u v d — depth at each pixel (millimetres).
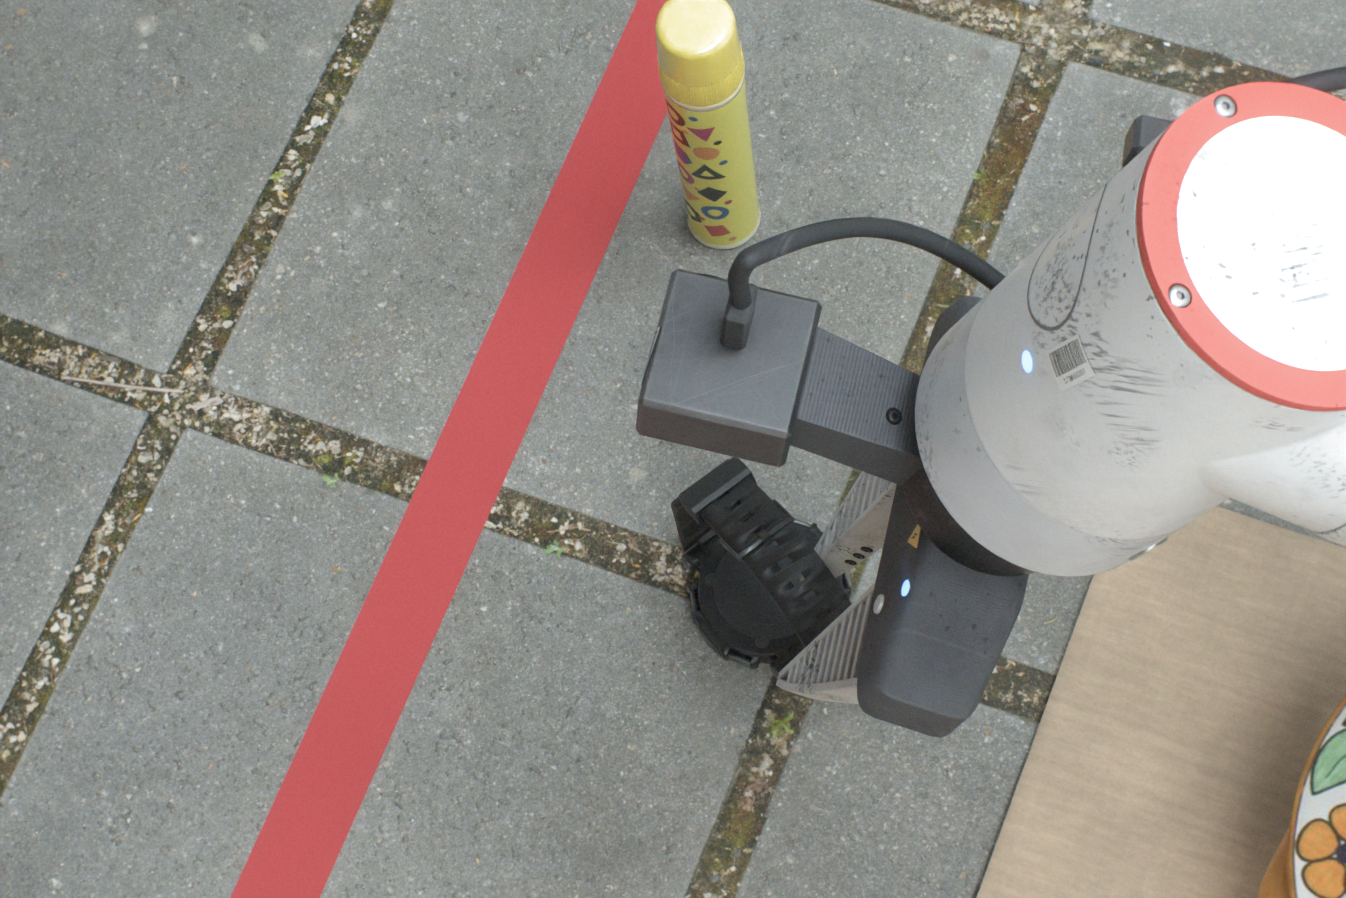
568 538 999
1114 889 929
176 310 1048
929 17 1069
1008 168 1041
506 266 1043
